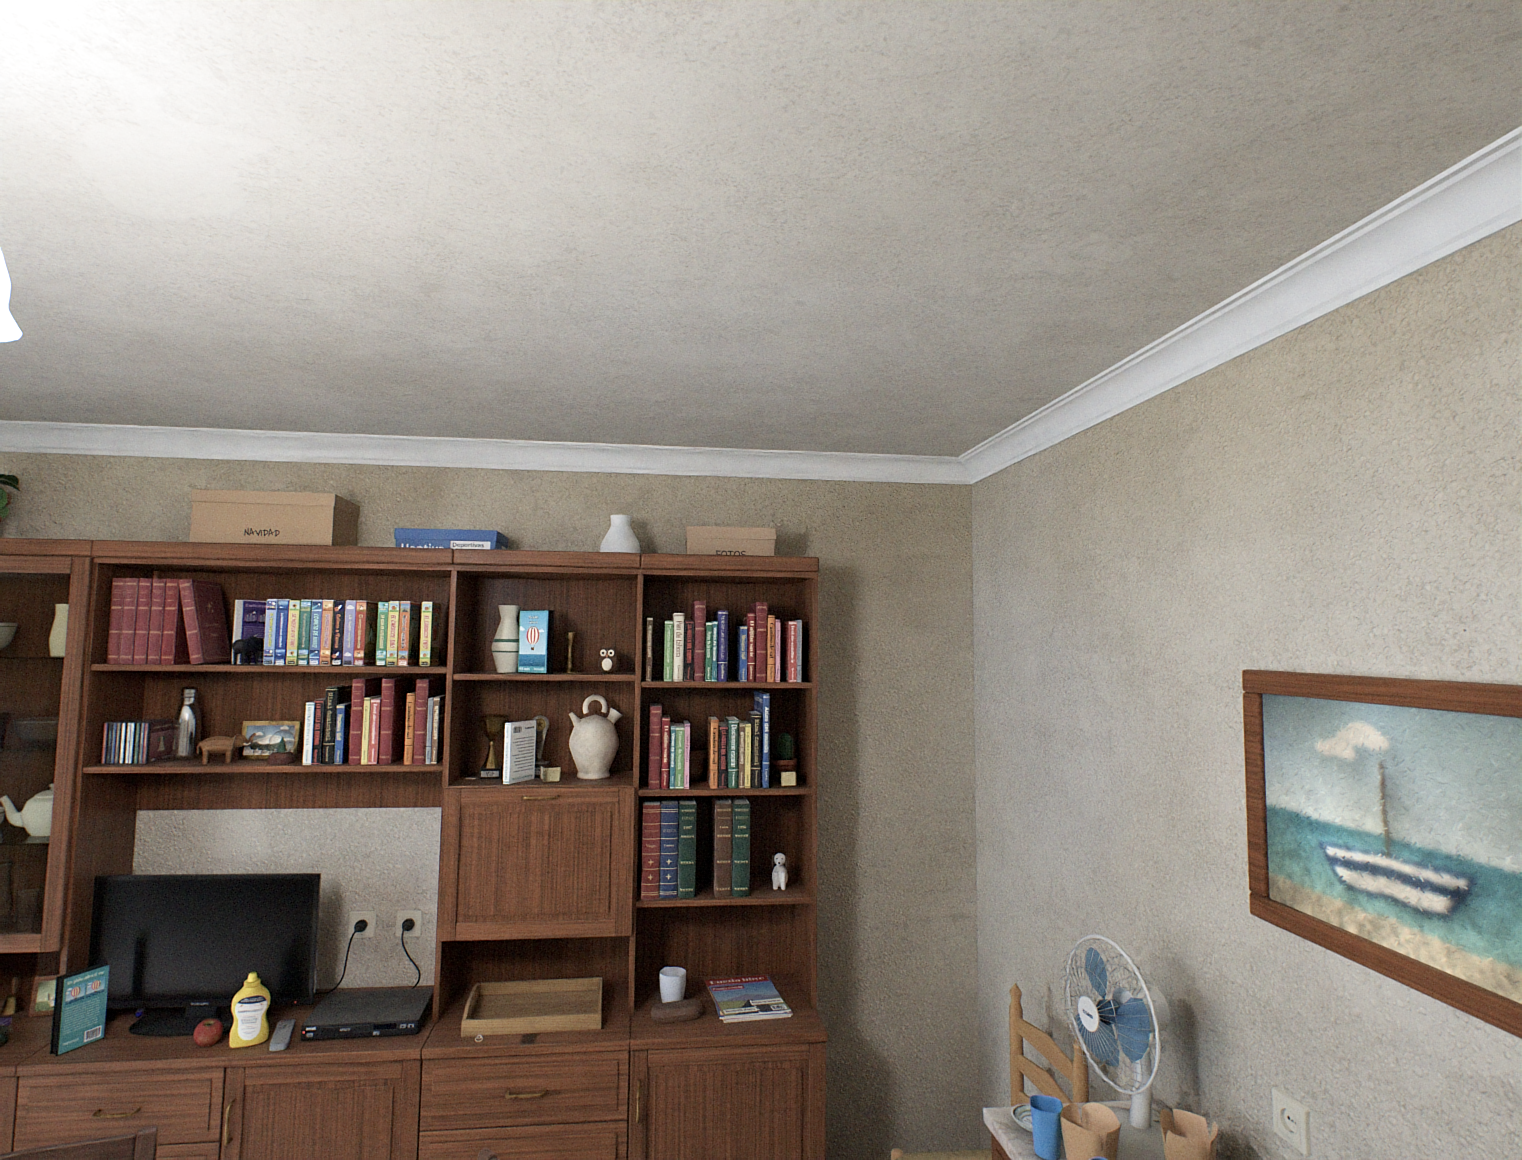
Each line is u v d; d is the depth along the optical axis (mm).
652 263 1549
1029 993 2630
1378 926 1382
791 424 2671
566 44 984
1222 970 1769
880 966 2991
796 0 913
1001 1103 2811
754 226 1407
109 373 2236
